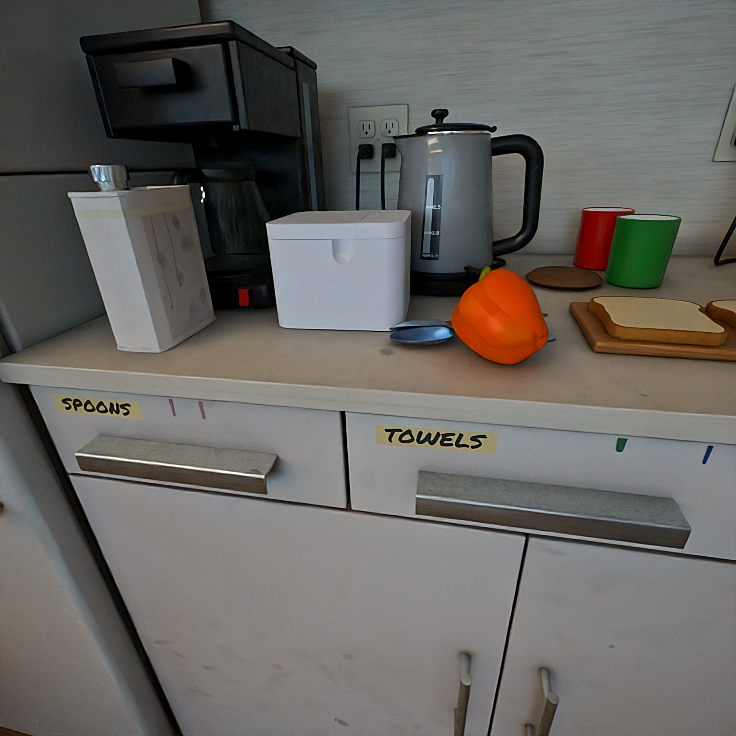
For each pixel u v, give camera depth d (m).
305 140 0.637
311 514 0.458
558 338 0.447
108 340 0.484
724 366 0.376
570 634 0.458
